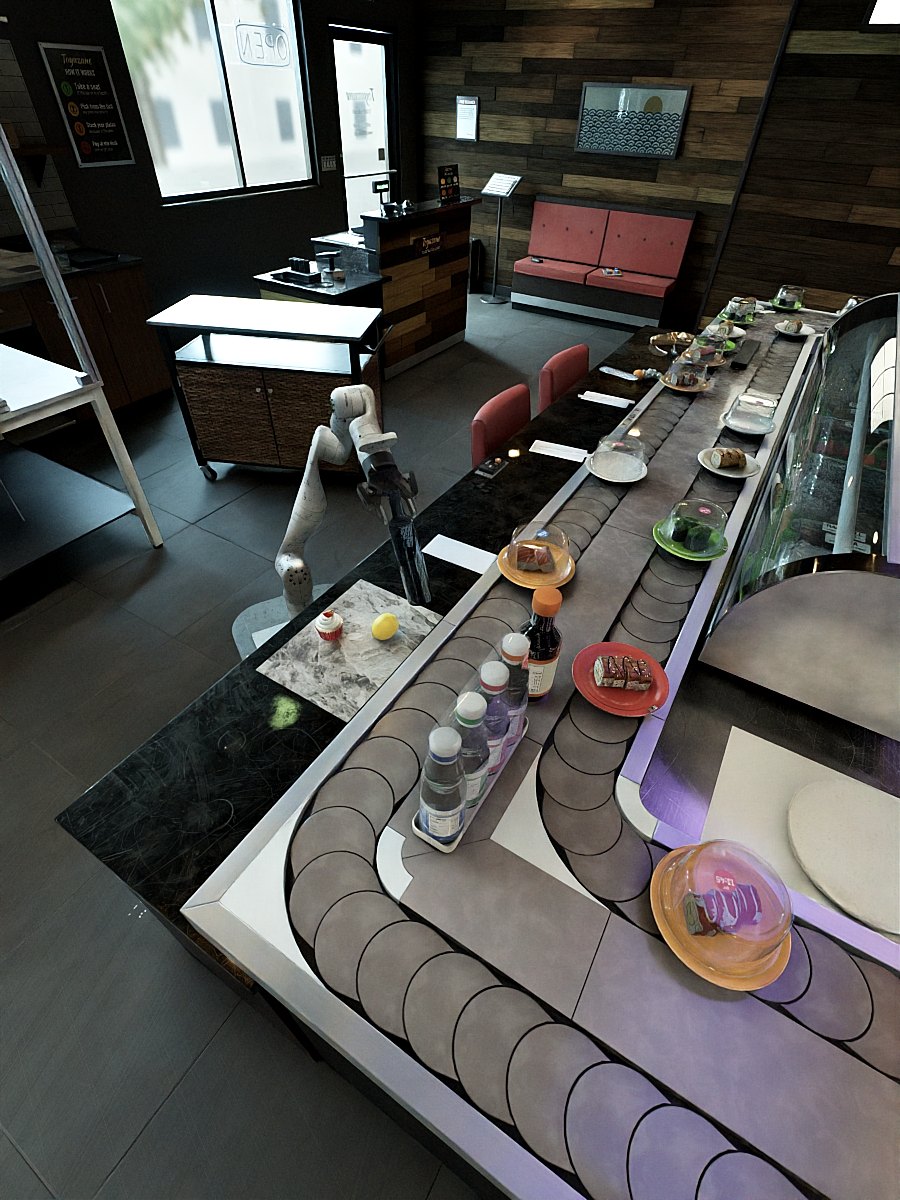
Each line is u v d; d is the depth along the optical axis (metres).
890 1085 0.535
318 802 0.731
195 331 4.625
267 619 2.031
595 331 5.577
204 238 4.397
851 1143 0.504
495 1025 0.563
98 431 3.691
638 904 0.652
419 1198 1.191
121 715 2.062
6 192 3.280
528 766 0.776
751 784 0.875
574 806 0.739
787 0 4.101
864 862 0.780
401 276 4.140
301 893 0.649
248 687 1.271
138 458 3.446
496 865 0.675
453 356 4.930
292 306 2.908
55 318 3.222
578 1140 0.503
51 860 1.677
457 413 4.070
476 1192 1.185
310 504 1.647
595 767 0.782
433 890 0.652
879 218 3.660
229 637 2.368
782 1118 0.515
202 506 3.083
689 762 0.901
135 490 2.565
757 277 4.167
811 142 3.624
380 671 1.316
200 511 3.047
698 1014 0.572
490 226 6.073
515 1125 0.512
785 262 4.036
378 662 1.337
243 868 0.663
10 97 3.143
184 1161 1.220
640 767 0.780
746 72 4.416
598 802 0.744
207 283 4.557
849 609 0.794
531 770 0.772
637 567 1.111
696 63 4.533
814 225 3.841
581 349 2.731
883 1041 0.563
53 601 2.495
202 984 1.459
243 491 3.208
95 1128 1.254
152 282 4.184
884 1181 0.487
